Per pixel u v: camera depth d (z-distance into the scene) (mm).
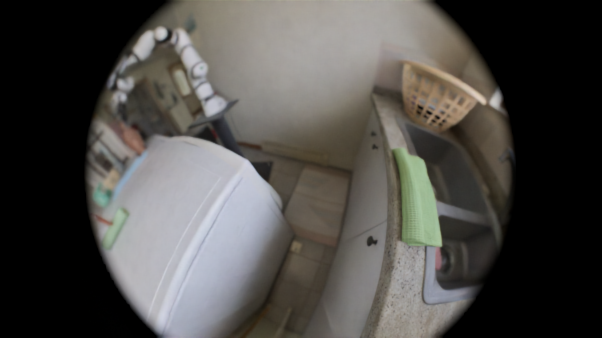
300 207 1177
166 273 100
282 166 1528
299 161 1558
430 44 251
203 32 541
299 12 404
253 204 314
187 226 161
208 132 1635
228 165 250
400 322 73
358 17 340
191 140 358
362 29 392
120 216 123
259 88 996
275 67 791
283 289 724
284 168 1505
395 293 111
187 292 113
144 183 242
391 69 505
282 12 417
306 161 1551
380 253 237
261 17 457
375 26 345
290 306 629
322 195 1240
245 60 782
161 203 191
